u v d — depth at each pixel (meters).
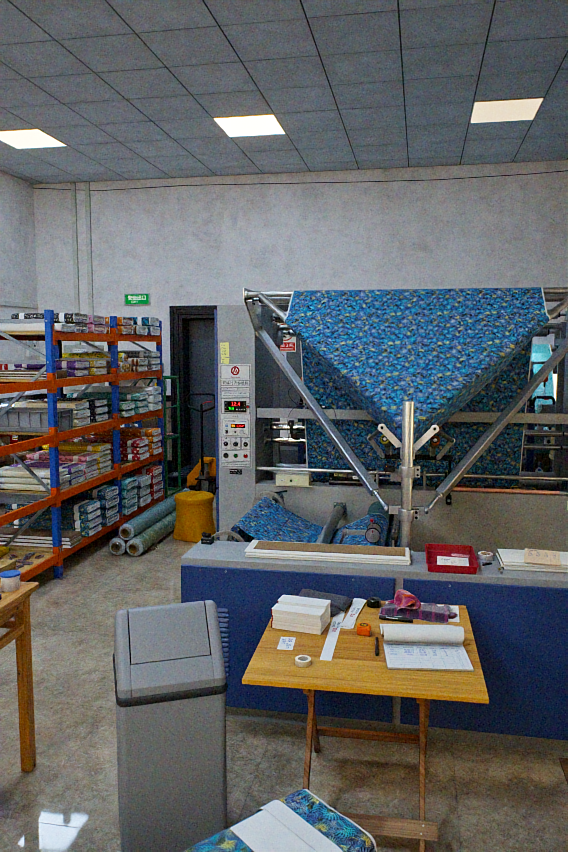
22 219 9.027
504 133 7.021
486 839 2.452
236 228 8.810
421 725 2.486
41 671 3.712
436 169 8.286
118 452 6.171
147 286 9.110
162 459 7.228
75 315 5.449
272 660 2.383
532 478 4.502
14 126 6.820
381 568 3.001
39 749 2.994
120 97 6.019
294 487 4.784
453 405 3.620
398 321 4.025
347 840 1.373
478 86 5.752
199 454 9.492
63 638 4.131
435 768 2.864
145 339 6.721
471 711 2.967
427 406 3.485
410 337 3.901
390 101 6.109
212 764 2.299
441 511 4.613
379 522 4.053
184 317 9.041
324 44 4.955
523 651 2.898
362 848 1.364
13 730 3.142
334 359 3.832
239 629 3.125
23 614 2.764
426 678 2.256
